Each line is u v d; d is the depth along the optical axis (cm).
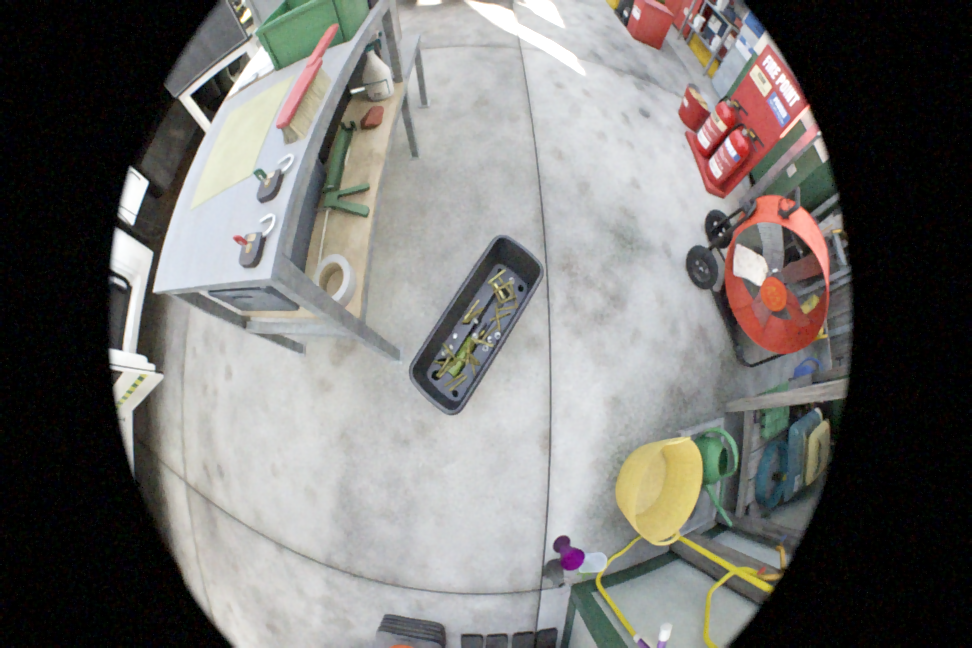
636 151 137.6
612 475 102.5
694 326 116.1
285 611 78.8
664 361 112.5
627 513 84.6
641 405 108.6
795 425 71.2
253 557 85.1
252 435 101.6
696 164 140.2
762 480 69.5
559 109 141.8
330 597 85.5
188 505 85.2
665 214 128.9
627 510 84.1
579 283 119.3
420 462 103.8
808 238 49.2
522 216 125.3
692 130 148.1
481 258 99.2
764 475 69.2
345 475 101.2
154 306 114.0
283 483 97.9
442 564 94.1
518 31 163.9
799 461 62.5
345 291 66.5
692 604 49.0
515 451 105.2
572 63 155.1
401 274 119.1
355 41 44.6
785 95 54.5
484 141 134.4
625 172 133.3
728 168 112.3
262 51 49.2
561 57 156.3
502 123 137.6
